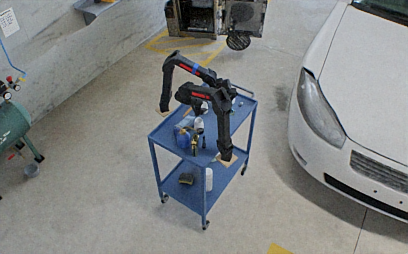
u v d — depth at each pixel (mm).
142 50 3968
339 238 2259
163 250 2211
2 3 2313
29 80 2840
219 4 3608
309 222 2353
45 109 3136
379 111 1976
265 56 3867
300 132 2229
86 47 3307
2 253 2154
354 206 2439
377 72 2165
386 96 2029
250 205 2455
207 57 3859
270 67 3709
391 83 2084
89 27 3238
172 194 2227
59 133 2988
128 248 2220
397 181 1883
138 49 3984
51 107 3196
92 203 2470
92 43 3360
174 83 3509
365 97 2055
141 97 3346
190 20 4183
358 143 1920
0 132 2310
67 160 2764
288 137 2498
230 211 2419
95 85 3487
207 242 2251
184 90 1616
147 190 2551
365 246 2206
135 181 2611
